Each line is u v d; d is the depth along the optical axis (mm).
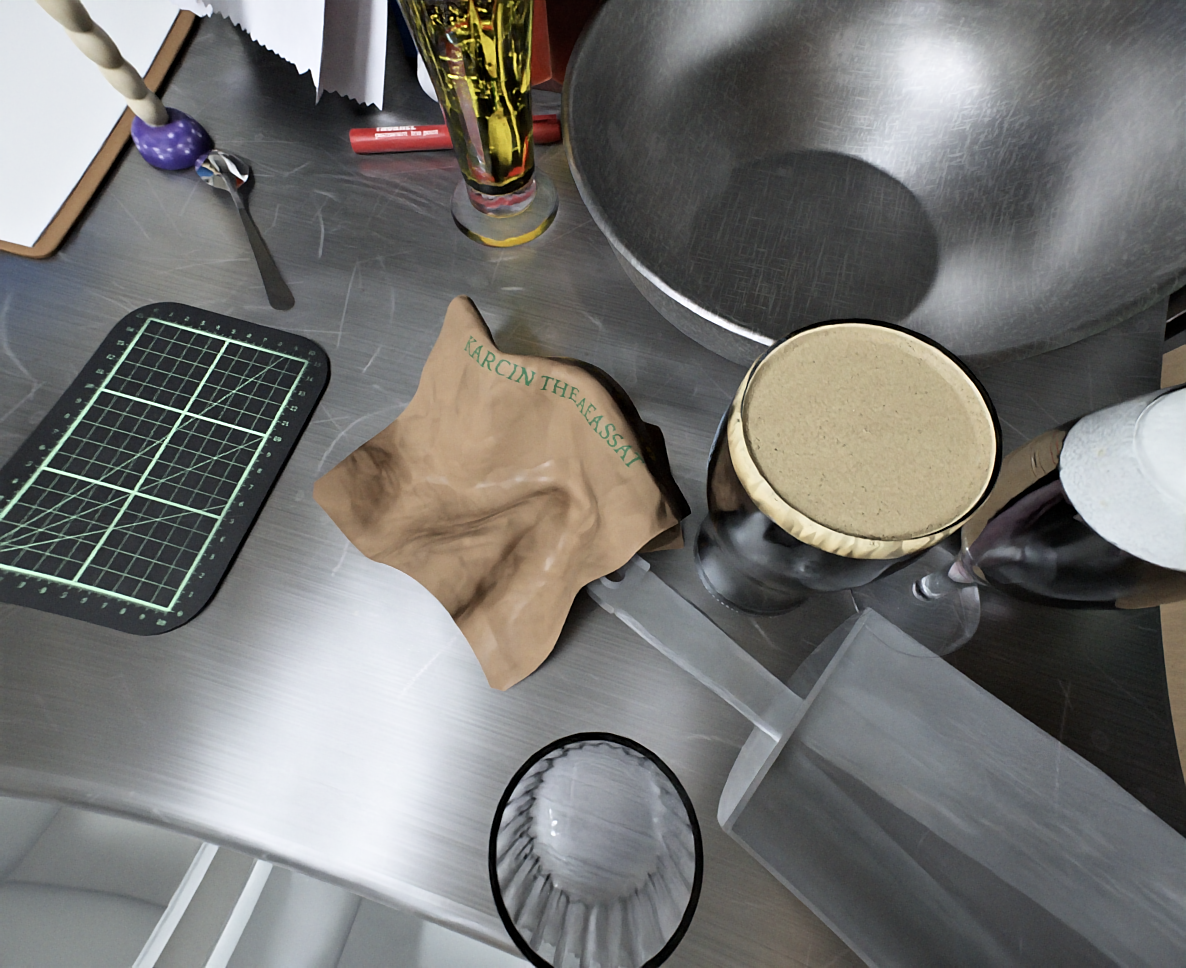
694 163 424
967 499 194
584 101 344
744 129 433
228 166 435
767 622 328
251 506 356
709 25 404
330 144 457
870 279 400
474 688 320
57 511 358
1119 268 320
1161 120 347
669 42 396
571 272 413
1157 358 377
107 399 382
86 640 335
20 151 447
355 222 432
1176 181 329
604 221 297
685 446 366
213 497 358
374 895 294
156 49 482
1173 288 274
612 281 409
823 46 422
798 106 433
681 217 416
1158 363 376
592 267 414
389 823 300
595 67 353
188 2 472
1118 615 327
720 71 420
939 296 389
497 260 418
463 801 302
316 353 391
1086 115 373
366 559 346
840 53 423
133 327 401
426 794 304
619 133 388
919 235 411
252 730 317
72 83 469
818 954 279
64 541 351
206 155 439
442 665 325
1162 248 306
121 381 387
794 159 437
